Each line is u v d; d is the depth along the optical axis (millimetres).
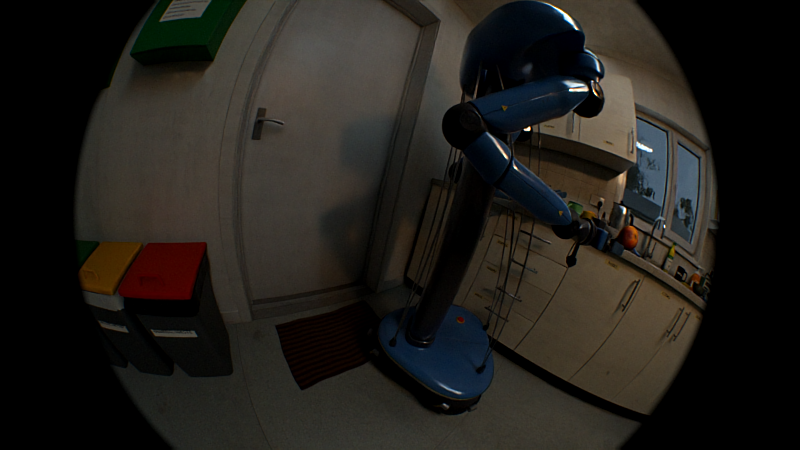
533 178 281
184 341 223
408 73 992
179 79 198
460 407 413
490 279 908
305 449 220
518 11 156
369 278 1335
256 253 795
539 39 181
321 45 615
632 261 317
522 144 1194
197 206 432
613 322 342
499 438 301
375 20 689
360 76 825
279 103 636
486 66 352
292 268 970
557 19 114
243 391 334
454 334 707
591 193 803
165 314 177
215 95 345
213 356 307
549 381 546
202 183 428
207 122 367
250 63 372
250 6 221
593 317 442
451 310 876
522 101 241
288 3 307
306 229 961
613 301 374
